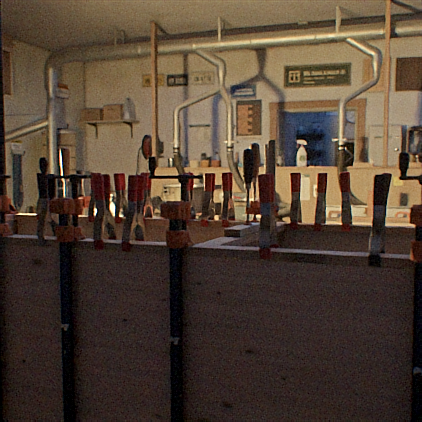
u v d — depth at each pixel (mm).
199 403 1210
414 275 999
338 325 1083
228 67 7291
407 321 1034
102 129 7938
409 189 5100
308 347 1109
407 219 4568
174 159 5717
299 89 7020
